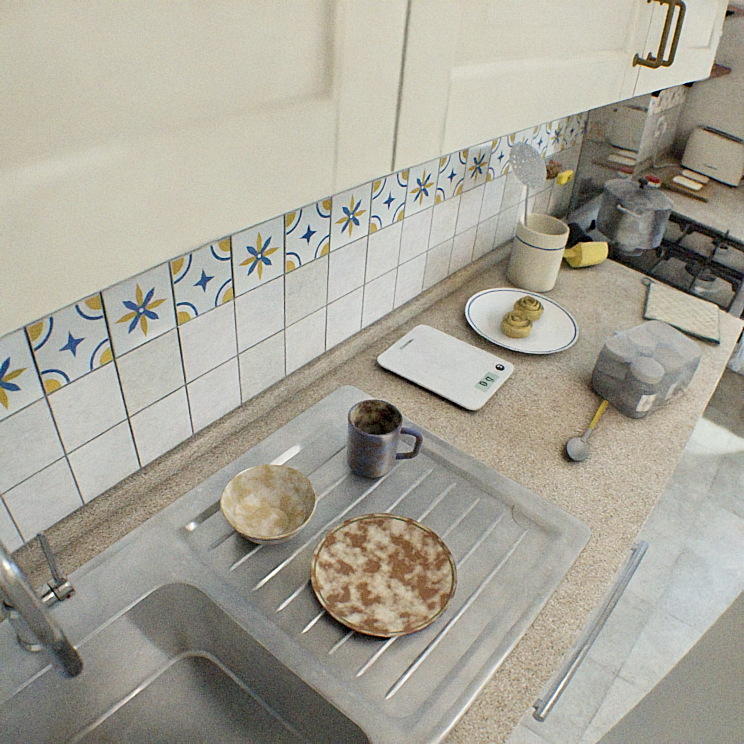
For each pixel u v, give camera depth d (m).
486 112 0.541
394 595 0.789
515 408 1.109
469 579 0.826
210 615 0.795
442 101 0.478
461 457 0.997
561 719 1.517
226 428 0.976
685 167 2.397
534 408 1.113
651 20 0.776
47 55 0.229
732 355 2.836
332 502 0.913
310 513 0.825
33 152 0.253
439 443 1.018
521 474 0.983
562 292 1.453
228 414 0.984
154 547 0.812
